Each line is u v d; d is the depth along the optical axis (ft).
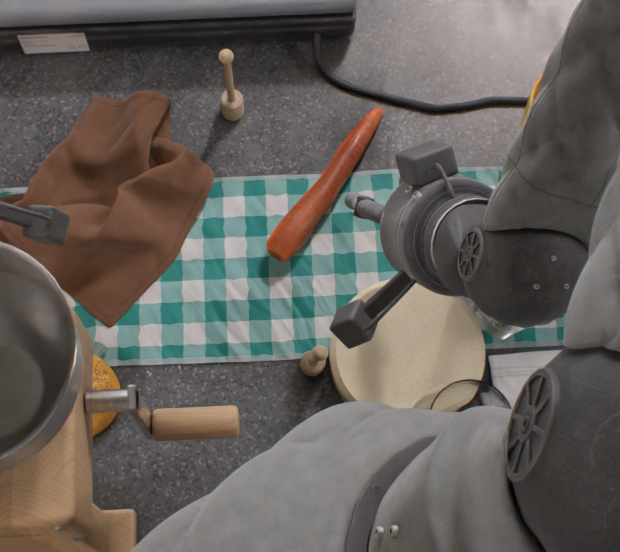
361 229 3.735
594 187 2.399
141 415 2.961
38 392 2.742
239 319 3.654
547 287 2.491
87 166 3.717
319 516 2.252
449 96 3.866
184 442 3.551
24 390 2.743
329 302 3.669
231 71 3.600
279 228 3.644
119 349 3.626
